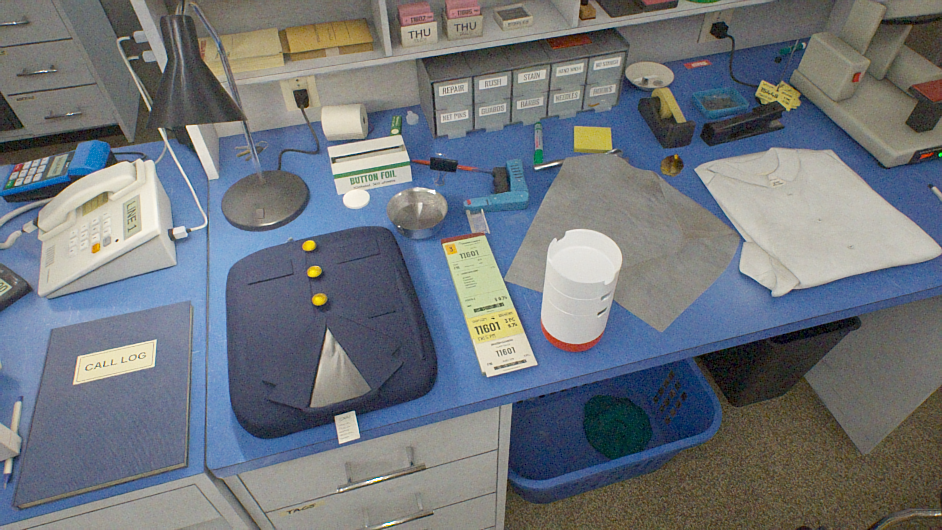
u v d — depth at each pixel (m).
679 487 1.678
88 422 0.864
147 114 2.868
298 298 0.972
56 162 1.196
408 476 1.059
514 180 1.181
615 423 1.718
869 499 1.653
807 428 1.788
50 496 0.797
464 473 1.113
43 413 0.875
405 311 0.950
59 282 1.009
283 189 1.172
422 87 1.305
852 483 1.681
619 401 1.806
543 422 1.805
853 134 1.263
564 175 1.190
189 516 0.908
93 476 0.813
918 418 1.805
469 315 0.985
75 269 1.011
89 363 0.928
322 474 0.969
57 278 1.014
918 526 1.607
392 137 1.232
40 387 0.904
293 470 0.935
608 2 1.269
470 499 1.210
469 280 1.034
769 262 1.040
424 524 1.239
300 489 0.986
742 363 1.696
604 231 1.117
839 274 1.002
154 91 2.994
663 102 1.283
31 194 1.181
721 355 1.803
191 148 1.241
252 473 0.908
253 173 1.218
